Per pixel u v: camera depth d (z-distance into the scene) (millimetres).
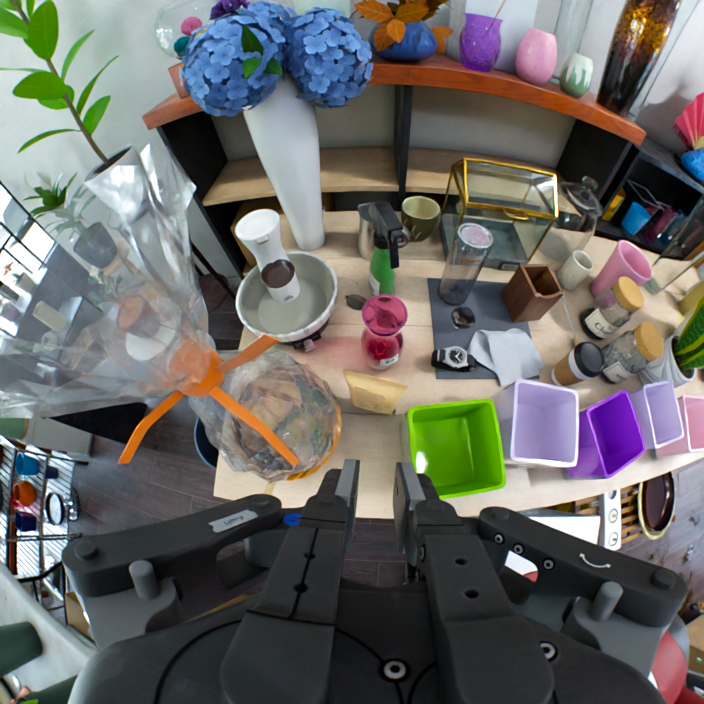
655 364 374
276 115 324
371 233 537
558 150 636
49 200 618
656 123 382
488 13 267
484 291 548
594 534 373
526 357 474
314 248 630
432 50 333
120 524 998
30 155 569
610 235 652
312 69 245
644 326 329
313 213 537
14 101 330
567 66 284
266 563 62
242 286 497
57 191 646
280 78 275
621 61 213
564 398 358
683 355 312
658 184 559
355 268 602
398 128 581
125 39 346
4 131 405
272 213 390
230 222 902
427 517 65
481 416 372
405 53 335
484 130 654
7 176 598
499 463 309
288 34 216
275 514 65
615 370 393
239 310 471
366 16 260
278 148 377
